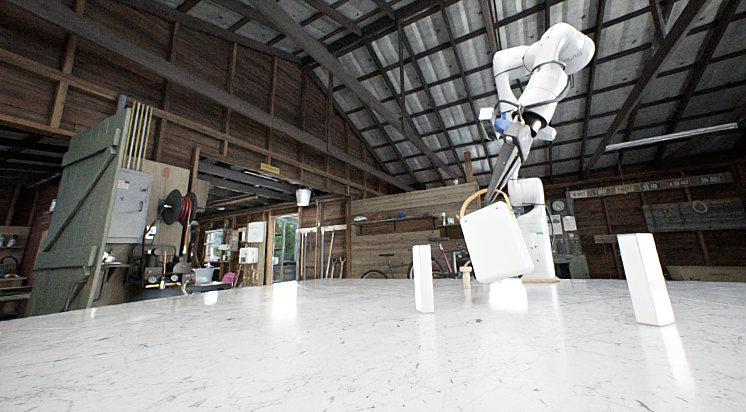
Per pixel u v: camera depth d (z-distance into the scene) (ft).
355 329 1.155
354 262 16.650
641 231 17.770
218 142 10.616
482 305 1.595
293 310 1.639
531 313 1.335
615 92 14.369
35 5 5.589
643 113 15.190
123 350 1.003
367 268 16.143
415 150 20.448
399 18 12.252
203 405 0.586
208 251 24.589
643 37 12.170
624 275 17.787
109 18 8.322
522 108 1.719
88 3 7.995
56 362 0.932
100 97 7.740
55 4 5.816
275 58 13.385
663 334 0.971
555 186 20.257
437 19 12.590
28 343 1.203
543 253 2.751
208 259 23.971
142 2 8.815
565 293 1.926
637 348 0.837
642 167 18.307
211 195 18.495
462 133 18.330
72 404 0.639
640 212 17.953
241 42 11.748
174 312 1.718
